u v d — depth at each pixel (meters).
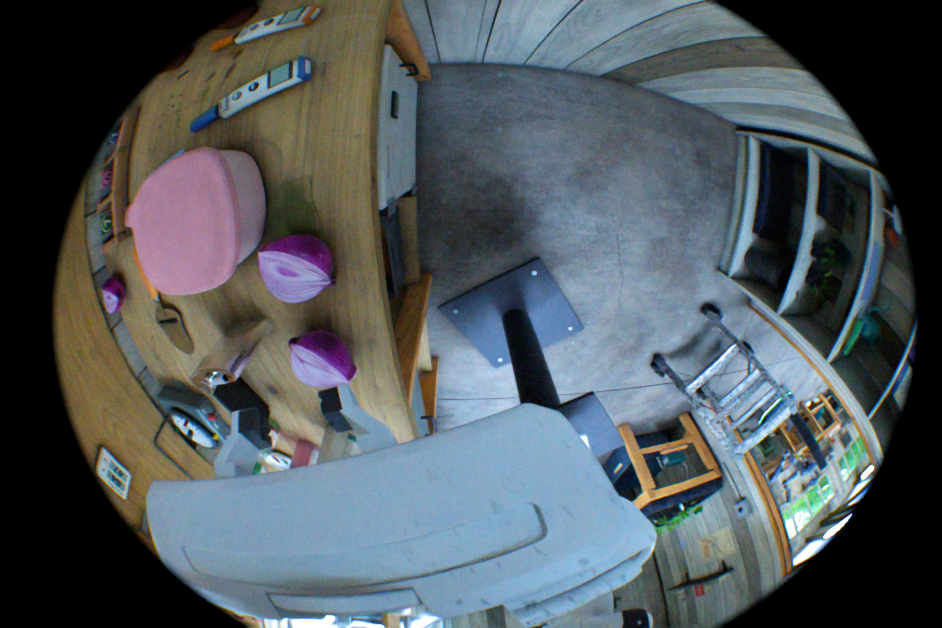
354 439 0.430
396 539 0.067
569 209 1.130
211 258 0.198
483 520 0.076
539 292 1.318
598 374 1.645
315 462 0.455
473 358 1.517
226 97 0.146
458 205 1.103
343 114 0.210
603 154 0.999
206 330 0.330
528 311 1.368
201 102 0.147
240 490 0.070
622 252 1.243
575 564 0.058
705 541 1.250
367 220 0.276
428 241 1.176
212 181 0.157
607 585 0.056
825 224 0.633
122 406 0.251
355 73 0.183
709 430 1.721
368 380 0.391
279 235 0.272
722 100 0.600
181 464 0.391
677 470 1.981
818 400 2.597
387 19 0.155
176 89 0.105
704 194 1.080
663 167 1.019
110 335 0.251
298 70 0.153
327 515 0.071
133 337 0.322
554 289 1.314
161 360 0.358
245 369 0.373
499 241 1.194
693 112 0.845
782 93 0.261
